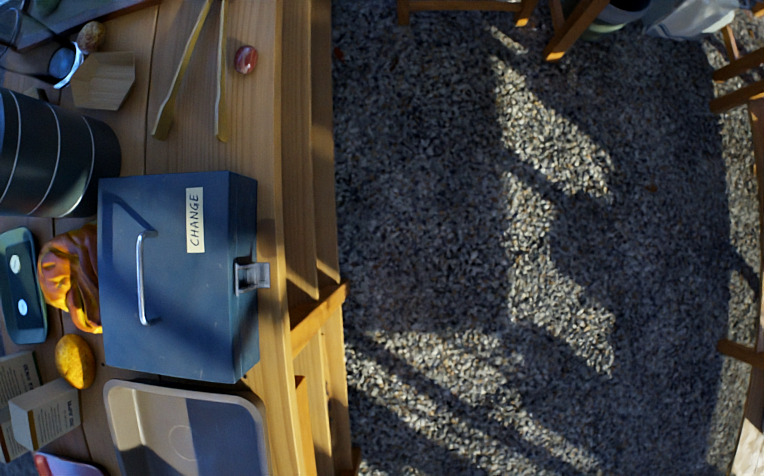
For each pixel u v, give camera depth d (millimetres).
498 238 1329
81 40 446
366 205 1343
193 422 487
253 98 479
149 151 486
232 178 404
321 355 890
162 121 463
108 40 487
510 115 1323
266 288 482
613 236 1305
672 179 1294
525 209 1315
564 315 1322
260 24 477
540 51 1301
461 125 1321
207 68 481
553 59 1269
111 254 403
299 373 889
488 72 1327
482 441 1336
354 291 1360
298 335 669
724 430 1290
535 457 1329
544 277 1318
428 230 1336
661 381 1305
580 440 1319
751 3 1253
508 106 1307
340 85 1338
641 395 1309
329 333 1188
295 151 880
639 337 1303
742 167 1270
